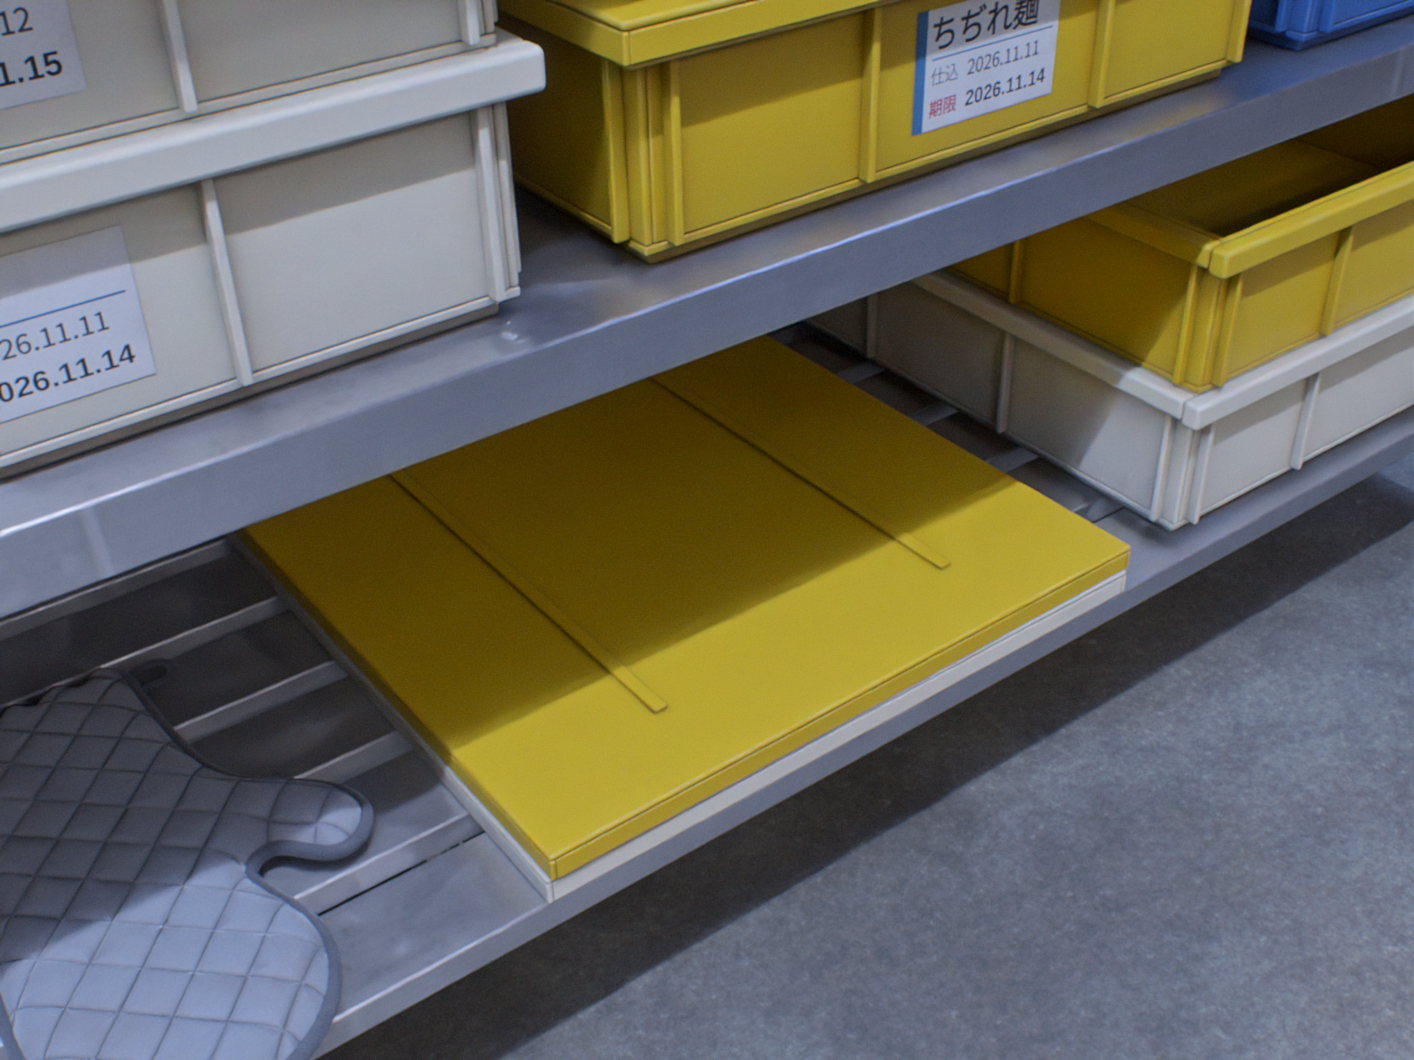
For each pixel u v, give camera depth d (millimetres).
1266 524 1009
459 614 881
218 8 487
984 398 1075
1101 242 940
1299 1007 889
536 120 662
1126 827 1004
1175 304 911
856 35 644
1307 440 1025
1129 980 906
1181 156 771
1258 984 902
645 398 1072
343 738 847
